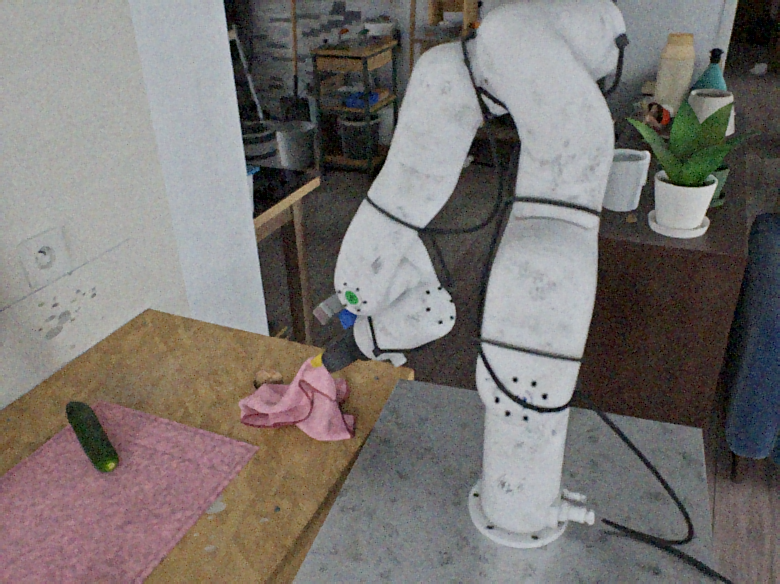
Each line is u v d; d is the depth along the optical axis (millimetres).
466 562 821
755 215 3857
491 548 838
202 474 1007
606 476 937
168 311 1511
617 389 1988
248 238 1744
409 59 5115
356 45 4331
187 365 1259
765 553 1878
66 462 1037
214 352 1294
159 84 1368
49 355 1235
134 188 1355
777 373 1828
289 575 941
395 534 861
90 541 905
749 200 4049
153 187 1402
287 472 1013
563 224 636
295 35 5242
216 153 1568
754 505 2027
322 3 5122
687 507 886
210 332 1356
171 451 1052
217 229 1621
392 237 783
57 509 956
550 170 627
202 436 1080
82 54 1188
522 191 660
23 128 1109
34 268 1164
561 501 849
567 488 920
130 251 1374
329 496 982
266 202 2059
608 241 1786
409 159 753
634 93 4676
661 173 1814
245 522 932
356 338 952
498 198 689
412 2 4925
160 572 865
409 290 892
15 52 1074
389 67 5293
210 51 1490
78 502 966
